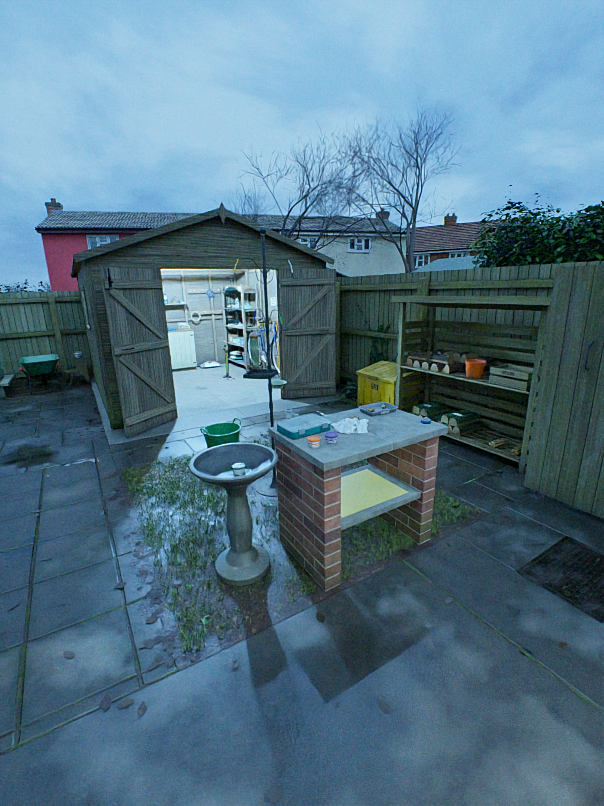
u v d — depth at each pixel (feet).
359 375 17.100
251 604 6.581
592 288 7.813
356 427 7.192
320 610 6.415
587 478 8.489
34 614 6.397
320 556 6.750
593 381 8.082
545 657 5.422
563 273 8.239
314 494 6.559
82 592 6.891
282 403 18.463
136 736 4.554
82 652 5.691
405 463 7.969
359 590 6.829
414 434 7.017
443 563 7.441
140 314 14.172
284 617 6.297
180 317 26.996
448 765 4.187
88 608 6.526
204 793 3.994
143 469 11.768
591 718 4.580
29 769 4.193
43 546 8.203
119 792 3.998
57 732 4.588
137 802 3.914
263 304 25.145
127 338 13.871
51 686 5.167
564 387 8.612
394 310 17.485
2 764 4.233
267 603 6.595
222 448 7.478
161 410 15.564
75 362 25.525
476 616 6.205
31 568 7.544
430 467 7.593
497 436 12.781
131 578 7.236
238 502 6.934
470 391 14.720
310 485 6.629
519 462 10.949
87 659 5.577
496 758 4.229
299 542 7.424
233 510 6.956
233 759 4.310
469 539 8.129
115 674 5.347
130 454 12.980
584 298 7.972
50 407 18.819
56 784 4.058
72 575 7.324
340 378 21.961
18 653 5.667
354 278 19.497
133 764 4.262
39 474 11.626
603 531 8.208
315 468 6.389
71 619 6.297
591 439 8.297
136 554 7.902
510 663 5.360
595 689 4.928
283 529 7.975
